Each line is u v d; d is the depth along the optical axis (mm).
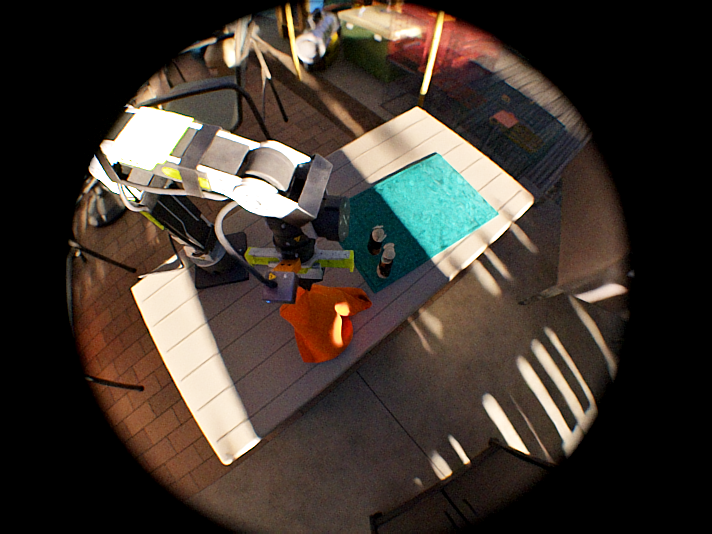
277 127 1634
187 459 964
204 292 628
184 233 441
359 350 578
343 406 1054
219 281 622
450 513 664
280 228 325
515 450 768
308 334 509
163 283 637
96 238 1357
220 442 508
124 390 1058
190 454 973
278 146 273
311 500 921
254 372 562
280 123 1648
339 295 561
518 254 1297
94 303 1210
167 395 1059
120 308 1202
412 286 631
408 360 1118
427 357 1122
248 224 697
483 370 1097
